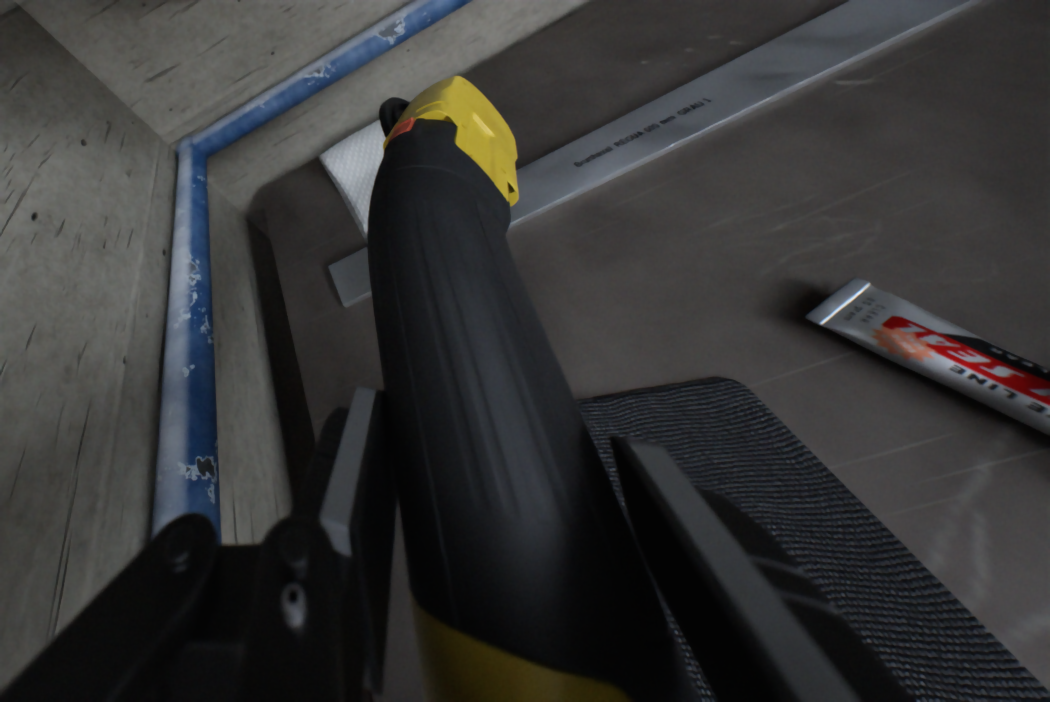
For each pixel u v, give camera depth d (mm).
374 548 58
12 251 187
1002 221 170
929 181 190
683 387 184
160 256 298
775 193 217
